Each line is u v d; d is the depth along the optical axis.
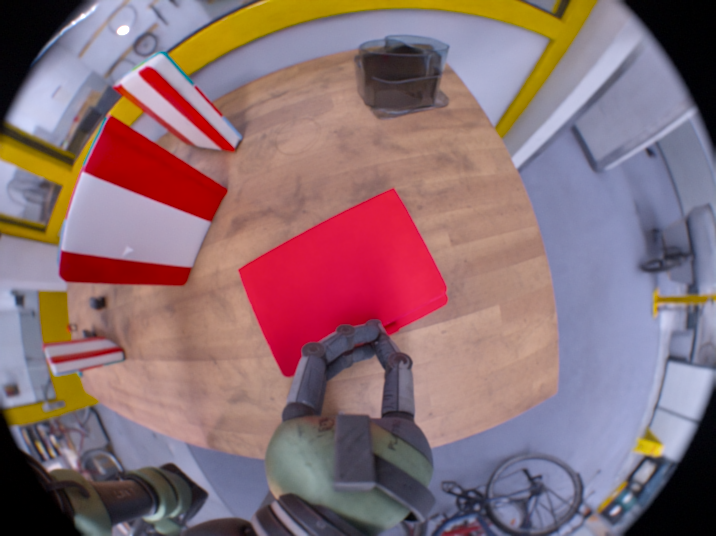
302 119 0.273
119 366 0.282
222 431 0.242
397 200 0.227
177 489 0.117
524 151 0.701
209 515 0.962
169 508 0.079
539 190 0.975
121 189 0.119
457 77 0.256
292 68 0.292
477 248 0.231
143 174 0.137
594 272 0.874
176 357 0.261
